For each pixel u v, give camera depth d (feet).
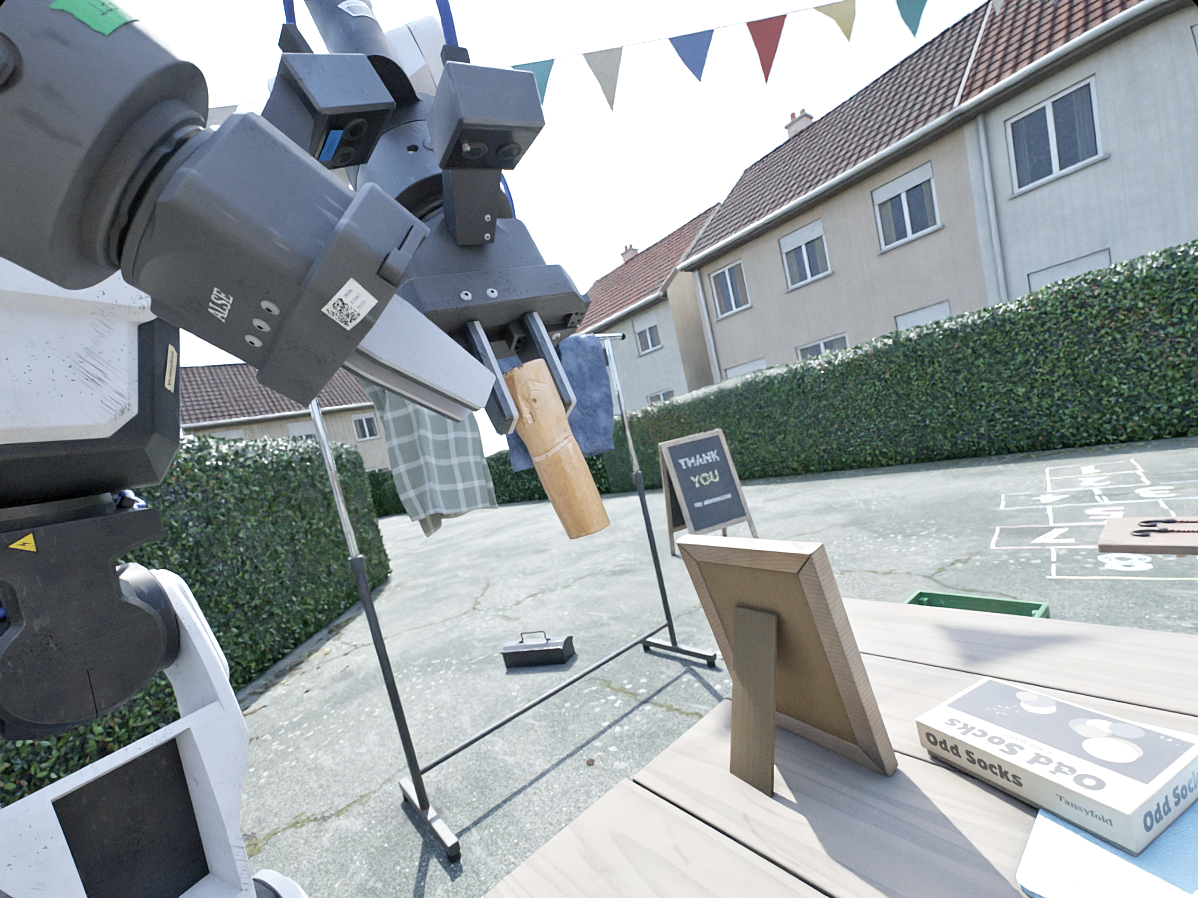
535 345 0.940
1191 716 1.249
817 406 20.534
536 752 5.868
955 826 1.086
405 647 10.829
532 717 6.691
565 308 1.001
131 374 1.327
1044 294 14.783
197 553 9.899
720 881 1.081
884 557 9.577
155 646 1.418
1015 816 1.081
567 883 1.163
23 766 6.392
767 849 1.130
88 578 1.300
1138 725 1.112
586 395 6.639
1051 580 7.157
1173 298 12.910
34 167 0.436
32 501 1.259
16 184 0.439
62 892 1.157
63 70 0.429
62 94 0.429
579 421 6.537
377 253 0.532
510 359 5.954
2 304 1.122
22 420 1.147
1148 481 10.513
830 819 1.171
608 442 6.777
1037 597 6.769
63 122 0.433
